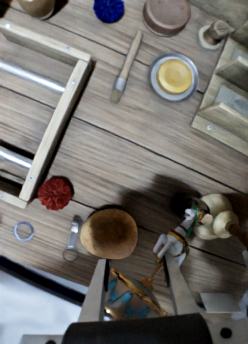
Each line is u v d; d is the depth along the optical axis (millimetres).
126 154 403
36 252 400
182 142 412
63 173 394
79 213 403
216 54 406
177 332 104
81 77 330
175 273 204
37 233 398
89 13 375
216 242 437
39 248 400
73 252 407
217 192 428
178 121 408
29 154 385
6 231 391
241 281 452
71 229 398
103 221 356
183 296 178
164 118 405
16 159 342
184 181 419
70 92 328
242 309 1375
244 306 1374
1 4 358
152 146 407
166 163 412
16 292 434
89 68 362
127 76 379
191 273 436
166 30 365
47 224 398
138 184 410
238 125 364
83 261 411
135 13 383
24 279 441
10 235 393
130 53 376
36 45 337
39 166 332
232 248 442
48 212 397
